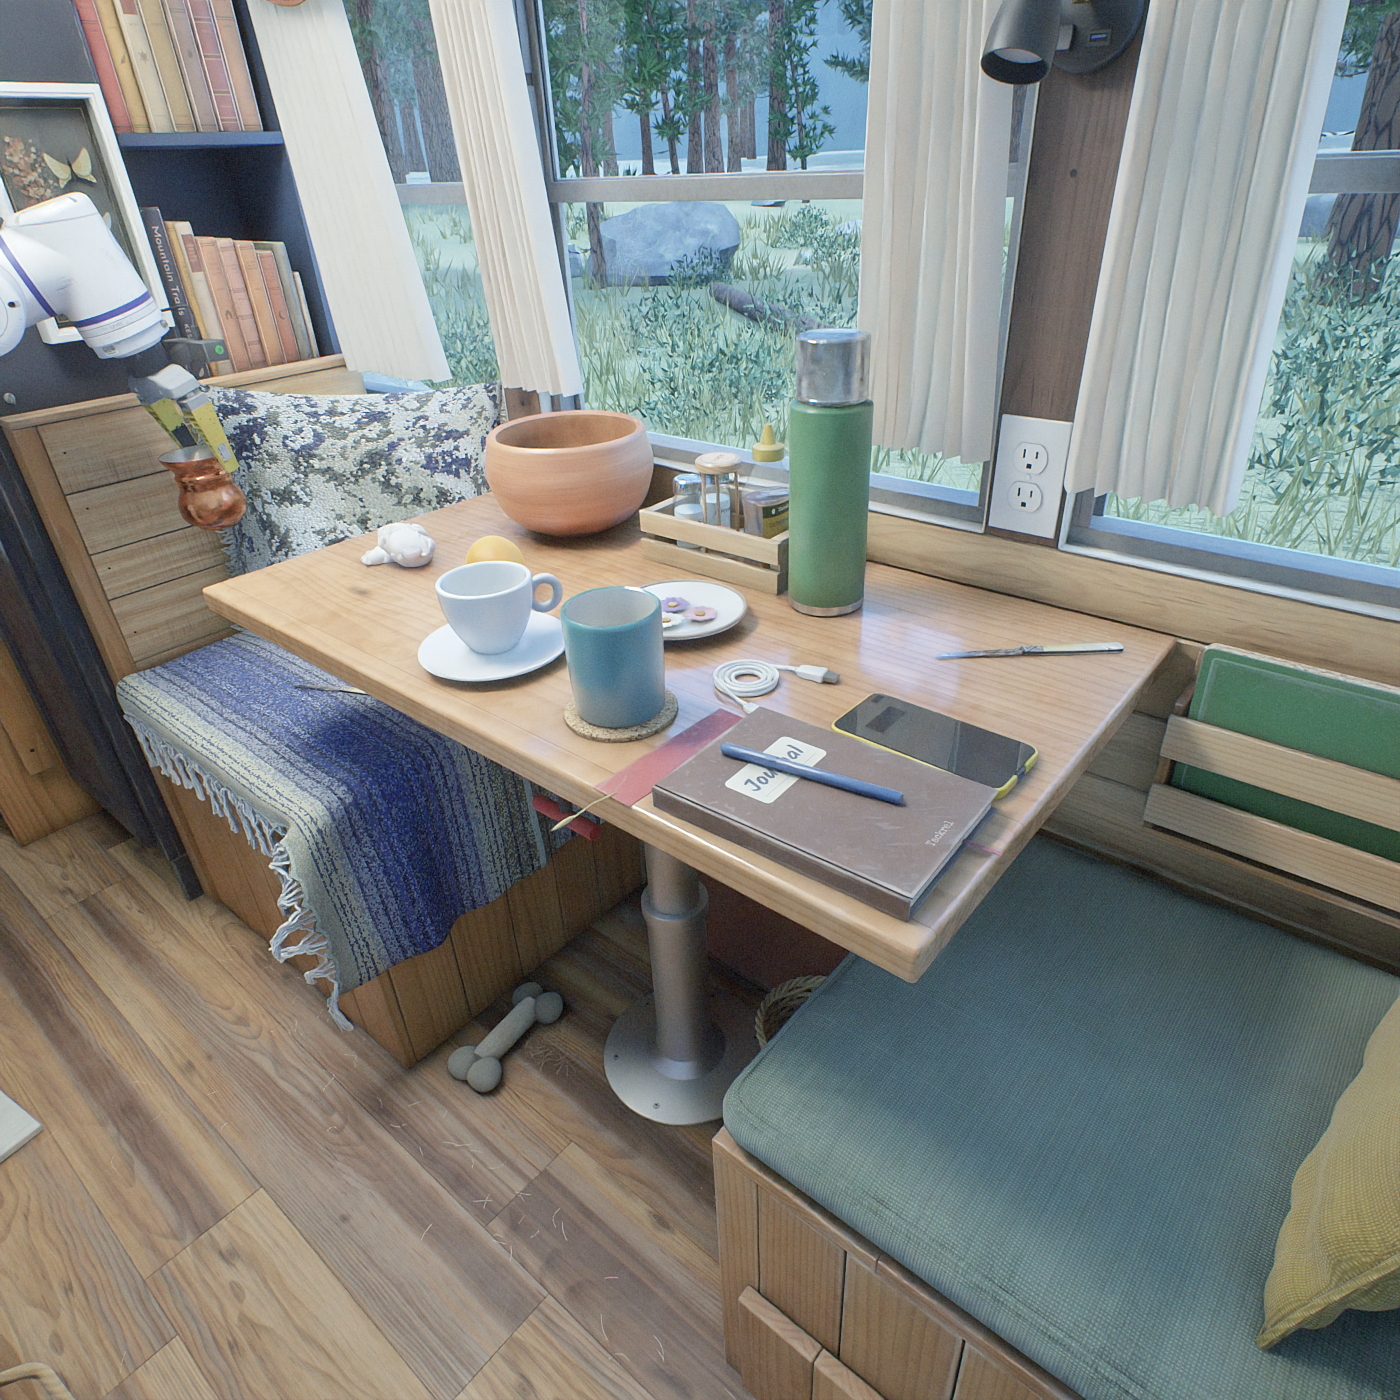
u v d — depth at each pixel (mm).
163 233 1356
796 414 855
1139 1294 624
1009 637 889
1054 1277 639
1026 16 618
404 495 1403
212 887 1673
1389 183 685
